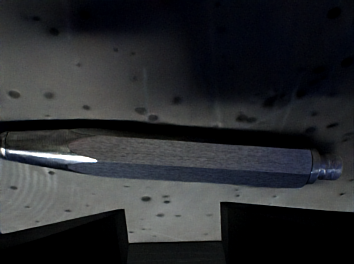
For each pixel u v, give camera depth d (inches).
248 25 4.93
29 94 5.78
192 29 4.97
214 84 5.65
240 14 4.81
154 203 8.05
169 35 5.03
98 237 3.10
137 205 8.10
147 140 5.94
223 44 5.14
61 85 5.65
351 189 7.70
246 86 5.68
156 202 8.02
